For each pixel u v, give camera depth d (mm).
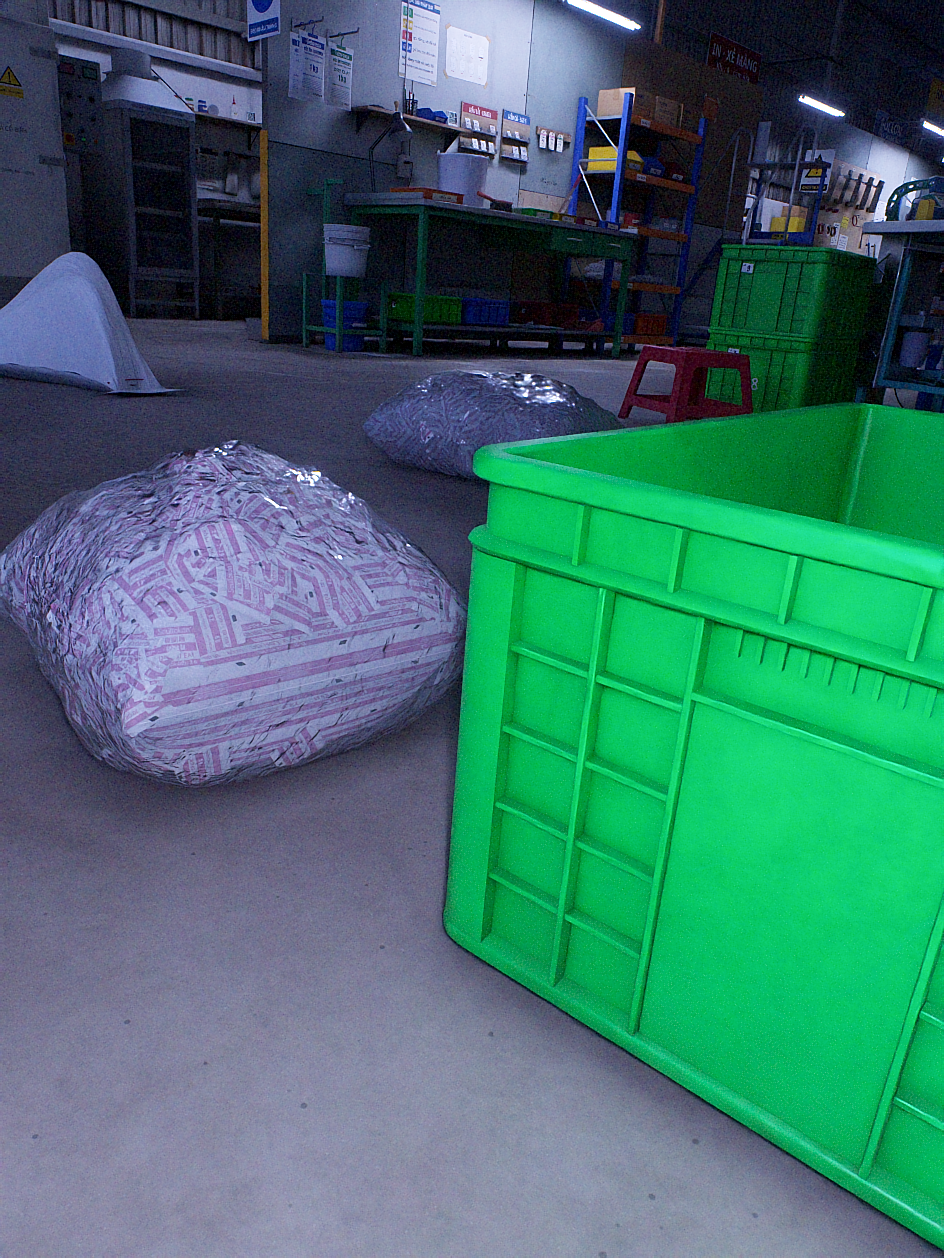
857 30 13374
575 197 6665
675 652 426
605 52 6510
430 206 5017
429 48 5479
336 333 5019
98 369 2837
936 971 381
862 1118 412
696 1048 464
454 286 5936
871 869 382
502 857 531
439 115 5460
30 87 5673
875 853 380
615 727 458
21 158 5753
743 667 405
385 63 5305
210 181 7610
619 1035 489
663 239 7610
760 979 430
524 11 5899
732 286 3381
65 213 6025
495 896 542
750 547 386
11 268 5897
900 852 373
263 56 4825
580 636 459
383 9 5195
